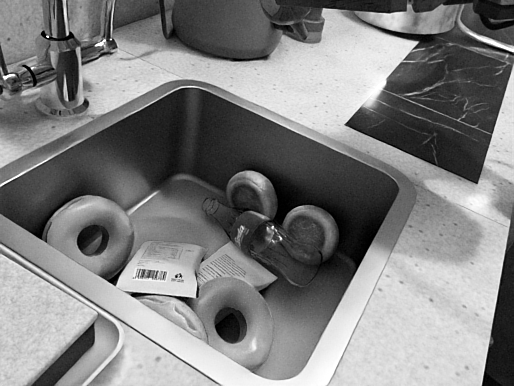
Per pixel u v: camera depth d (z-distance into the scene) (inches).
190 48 27.39
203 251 21.99
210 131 25.16
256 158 24.56
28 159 17.48
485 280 17.38
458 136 25.40
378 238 17.91
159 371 12.37
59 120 19.75
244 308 19.06
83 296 13.60
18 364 10.40
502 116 28.59
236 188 24.28
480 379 14.09
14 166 17.06
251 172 24.05
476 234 19.35
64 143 18.59
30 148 18.06
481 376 14.18
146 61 25.19
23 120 19.28
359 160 21.78
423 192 20.89
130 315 13.39
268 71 27.08
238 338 20.02
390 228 18.49
